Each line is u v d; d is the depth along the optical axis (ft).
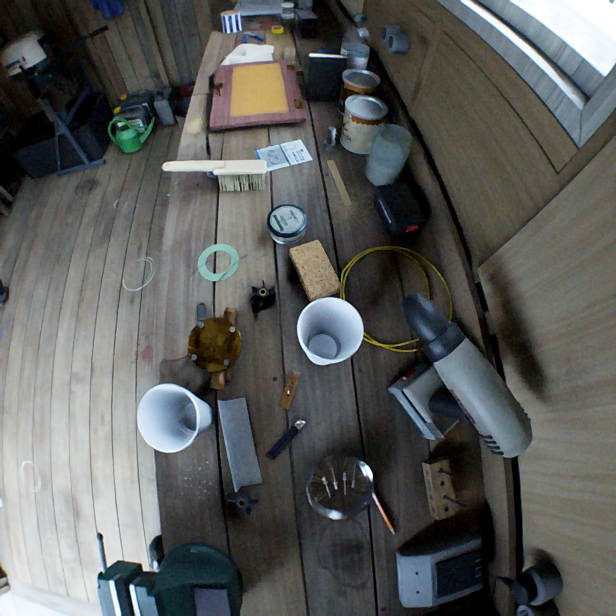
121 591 0.905
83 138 5.302
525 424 0.915
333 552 1.352
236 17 3.020
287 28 3.283
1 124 4.954
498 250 1.381
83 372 4.378
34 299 4.788
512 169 1.212
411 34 1.790
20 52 3.124
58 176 5.906
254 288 1.788
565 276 0.954
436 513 1.347
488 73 1.167
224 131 2.436
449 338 1.034
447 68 1.505
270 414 1.614
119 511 3.653
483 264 1.529
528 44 0.938
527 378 1.211
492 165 1.357
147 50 5.235
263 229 2.015
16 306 4.726
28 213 5.537
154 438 1.194
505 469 1.306
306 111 2.496
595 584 0.572
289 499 1.456
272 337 1.764
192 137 2.347
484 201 1.492
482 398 0.961
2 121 5.073
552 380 1.044
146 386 4.374
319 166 2.238
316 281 1.789
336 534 1.391
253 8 3.497
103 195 5.668
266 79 2.511
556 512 0.905
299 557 1.339
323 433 1.587
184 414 1.573
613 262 0.715
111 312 4.764
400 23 1.894
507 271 1.328
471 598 1.210
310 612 1.212
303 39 3.132
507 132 1.176
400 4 1.781
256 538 1.370
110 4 3.684
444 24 1.361
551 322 1.052
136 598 0.868
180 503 1.416
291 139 2.344
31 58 3.357
